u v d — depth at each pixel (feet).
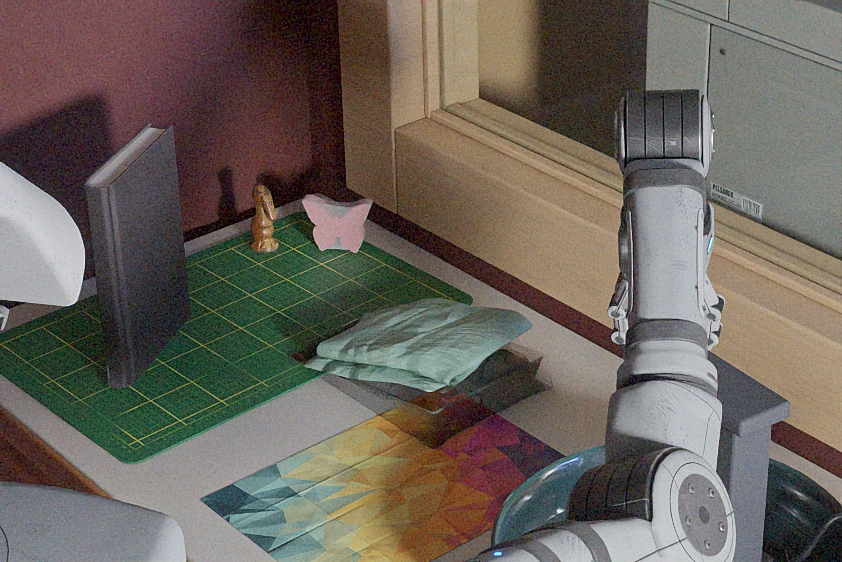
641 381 4.322
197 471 5.906
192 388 6.307
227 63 7.204
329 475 5.865
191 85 7.133
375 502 5.736
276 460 5.947
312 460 5.937
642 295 4.411
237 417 6.165
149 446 6.016
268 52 7.311
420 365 6.053
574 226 6.421
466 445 5.989
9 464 6.579
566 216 6.437
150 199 6.271
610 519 4.088
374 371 6.176
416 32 6.956
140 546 3.274
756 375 5.965
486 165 6.760
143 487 5.839
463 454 5.946
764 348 5.896
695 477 4.133
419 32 6.965
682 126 4.579
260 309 6.750
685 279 4.412
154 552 3.262
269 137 7.468
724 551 4.145
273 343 6.545
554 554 3.772
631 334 4.384
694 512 4.094
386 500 5.744
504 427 6.071
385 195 7.238
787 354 5.825
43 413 6.214
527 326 6.240
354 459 5.937
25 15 6.568
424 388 6.020
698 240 4.479
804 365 5.783
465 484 5.806
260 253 7.113
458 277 6.936
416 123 7.085
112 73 6.886
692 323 4.358
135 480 5.872
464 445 5.989
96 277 6.137
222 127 7.300
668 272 4.417
